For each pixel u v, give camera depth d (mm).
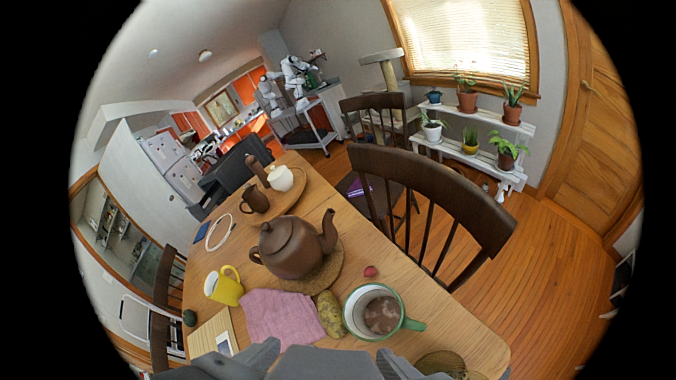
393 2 761
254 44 2494
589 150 322
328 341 236
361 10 990
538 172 760
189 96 2558
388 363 78
